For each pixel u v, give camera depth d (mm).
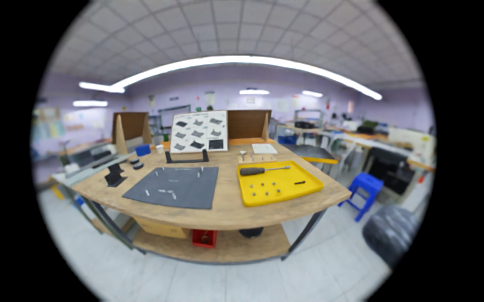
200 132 663
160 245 442
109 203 181
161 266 399
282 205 226
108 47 975
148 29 1094
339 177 1272
